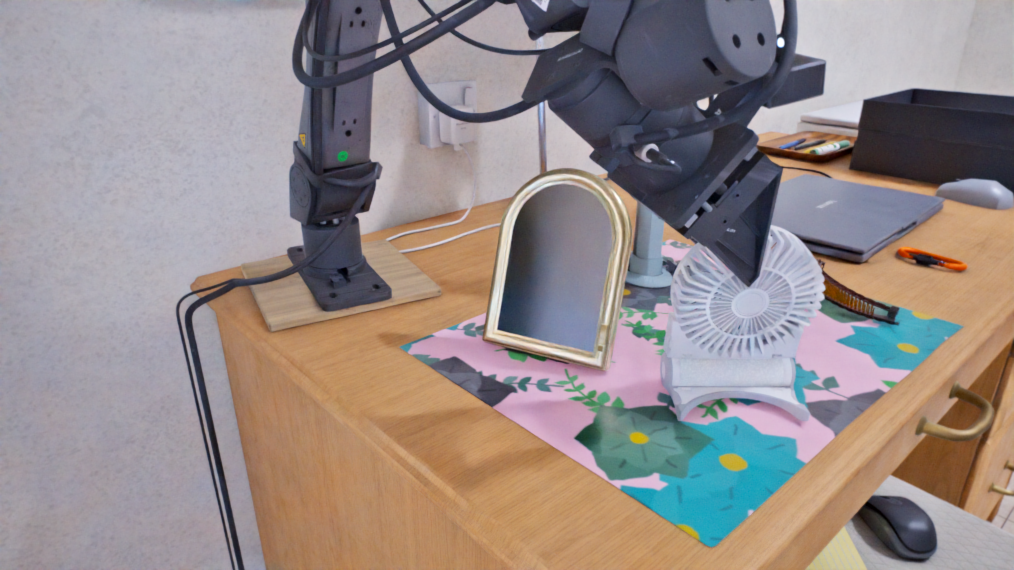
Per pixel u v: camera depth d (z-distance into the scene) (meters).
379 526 0.600
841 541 0.788
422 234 0.938
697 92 0.344
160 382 0.830
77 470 0.795
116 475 0.828
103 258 0.746
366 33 0.606
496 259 0.624
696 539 0.410
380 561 0.621
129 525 0.858
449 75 0.982
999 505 1.448
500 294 0.624
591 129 0.399
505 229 0.619
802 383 0.571
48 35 0.654
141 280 0.780
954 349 0.627
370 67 0.426
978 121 1.097
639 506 0.436
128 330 0.786
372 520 0.609
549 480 0.460
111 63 0.696
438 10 0.937
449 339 0.648
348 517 0.655
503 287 0.623
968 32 2.432
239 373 0.810
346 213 0.739
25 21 0.640
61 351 0.745
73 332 0.748
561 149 1.187
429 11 0.485
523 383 0.574
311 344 0.643
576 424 0.519
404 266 0.799
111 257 0.751
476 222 0.986
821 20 1.679
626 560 0.395
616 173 0.485
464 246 0.892
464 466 0.475
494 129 1.070
